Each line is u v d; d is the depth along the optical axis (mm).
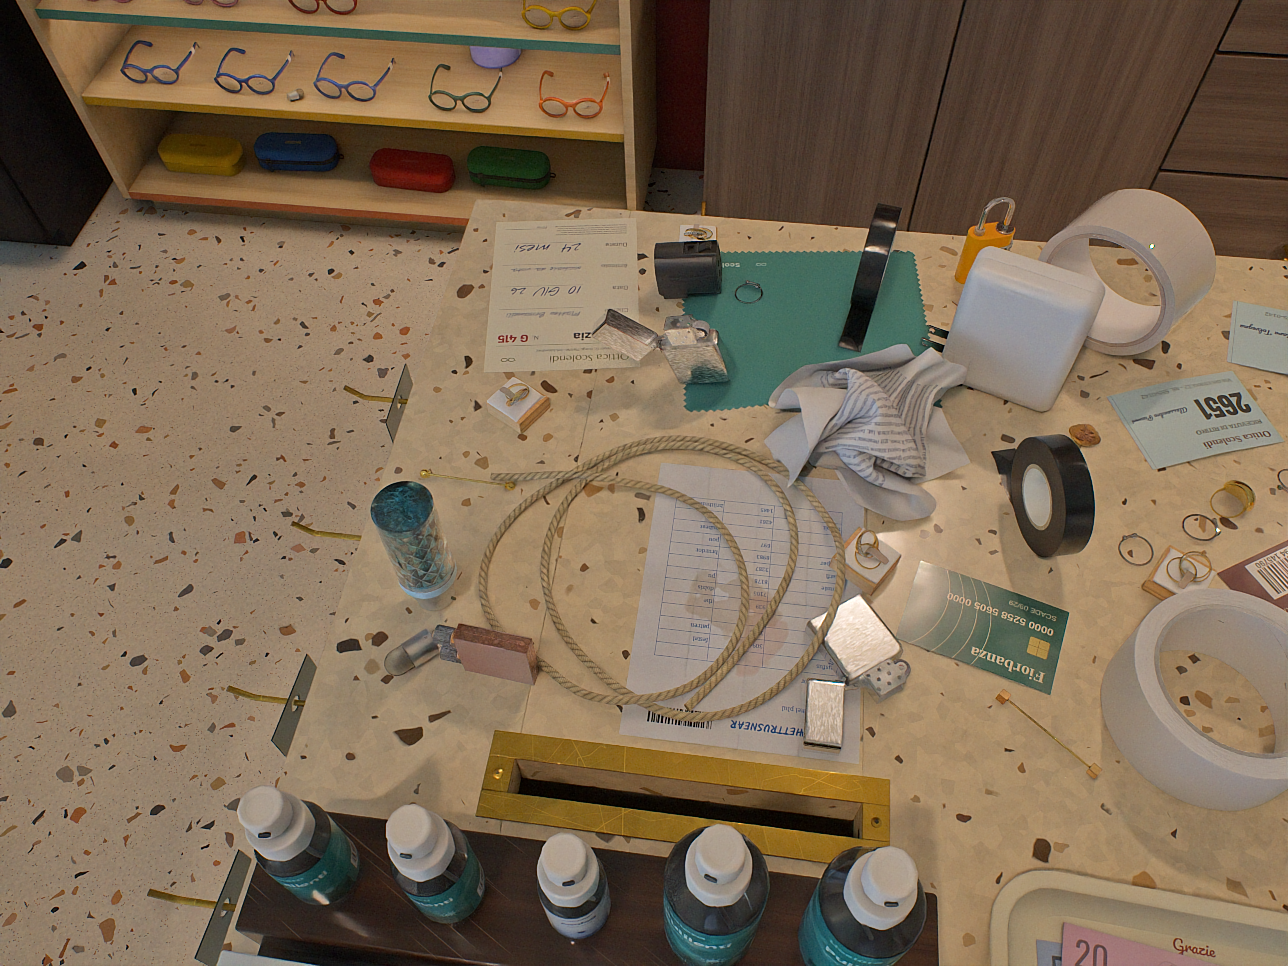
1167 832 514
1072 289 592
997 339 632
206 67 1951
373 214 2036
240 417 1854
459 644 542
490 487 640
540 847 462
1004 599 588
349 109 1869
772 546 611
